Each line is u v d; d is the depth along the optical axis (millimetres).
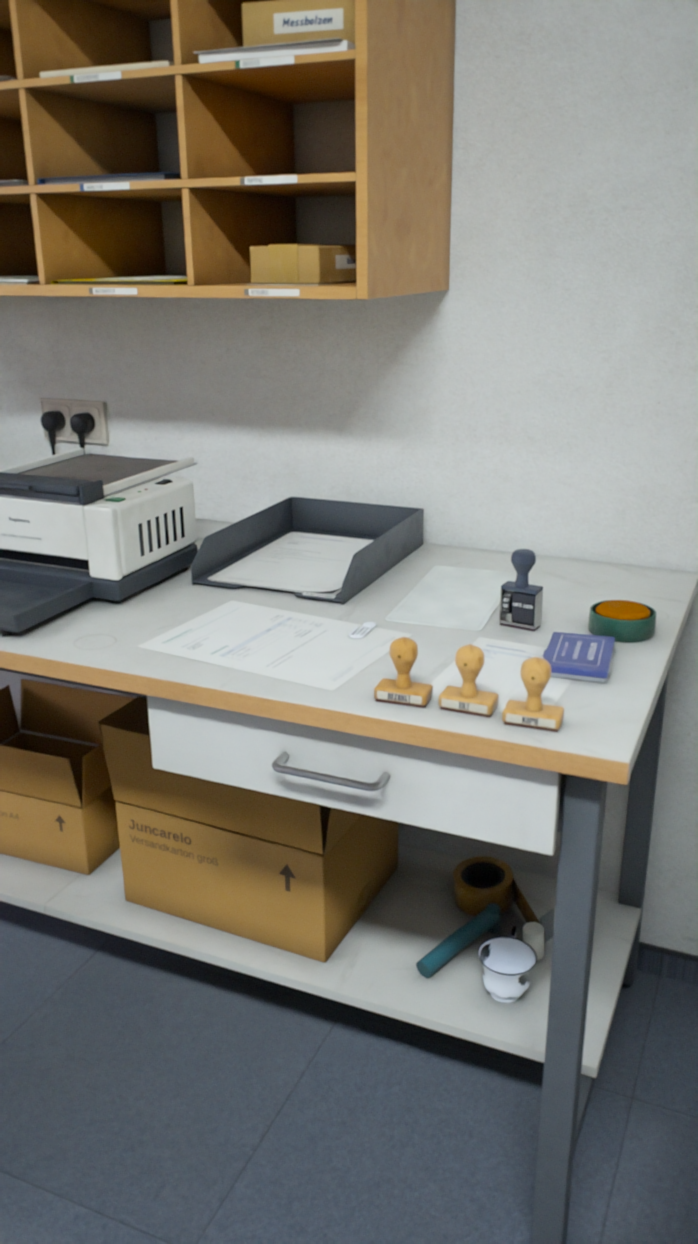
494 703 1108
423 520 1744
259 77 1374
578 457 1631
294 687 1189
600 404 1591
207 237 1449
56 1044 1720
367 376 1732
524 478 1678
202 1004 1808
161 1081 1641
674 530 1607
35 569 1508
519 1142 1523
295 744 1200
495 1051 1696
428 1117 1569
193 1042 1722
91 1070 1665
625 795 1788
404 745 1140
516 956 1578
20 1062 1682
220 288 1414
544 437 1643
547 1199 1288
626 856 1747
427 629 1367
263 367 1805
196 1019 1773
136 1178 1470
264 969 1627
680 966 1846
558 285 1560
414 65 1375
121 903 1795
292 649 1302
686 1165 1483
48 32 1470
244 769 1244
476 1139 1529
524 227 1552
